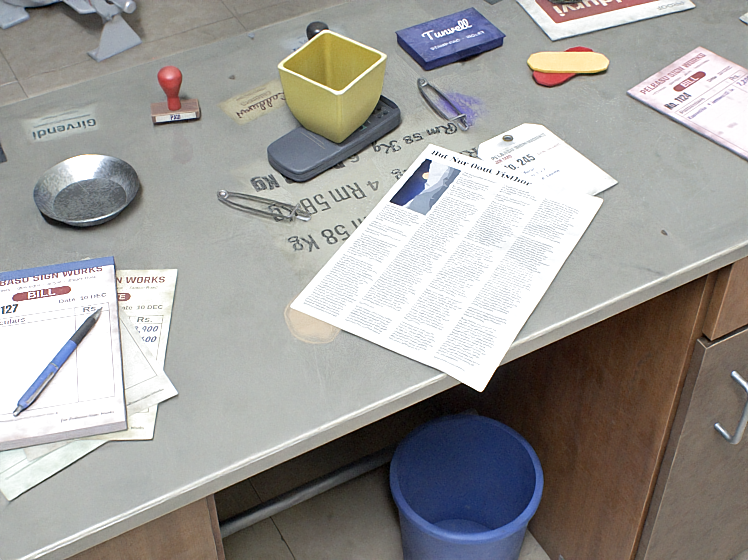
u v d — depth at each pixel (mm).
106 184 1256
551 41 1457
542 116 1345
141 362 1072
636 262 1168
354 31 1479
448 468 1857
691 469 1501
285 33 1477
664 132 1320
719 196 1239
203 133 1330
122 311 1119
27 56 2971
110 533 966
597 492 1659
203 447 1009
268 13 3104
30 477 982
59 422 1006
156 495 973
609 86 1386
